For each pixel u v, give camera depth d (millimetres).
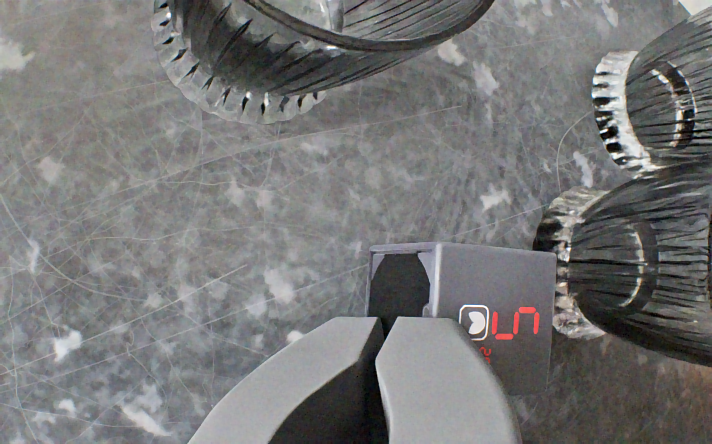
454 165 238
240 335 197
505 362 181
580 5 281
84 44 181
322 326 147
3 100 168
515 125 254
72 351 173
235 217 200
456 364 121
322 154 215
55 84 176
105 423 175
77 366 173
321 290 211
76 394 172
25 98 171
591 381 265
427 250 181
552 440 252
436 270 173
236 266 199
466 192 240
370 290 214
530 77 260
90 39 182
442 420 102
